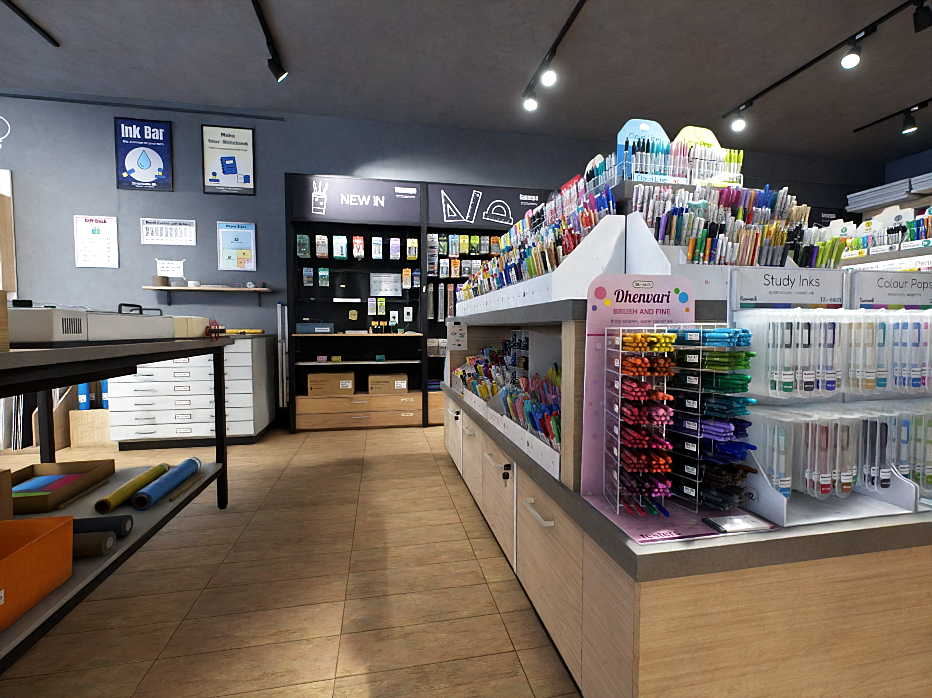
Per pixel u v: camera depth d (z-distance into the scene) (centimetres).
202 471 207.9
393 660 120.9
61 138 368.0
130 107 376.3
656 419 79.5
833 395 100.1
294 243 396.5
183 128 385.5
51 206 368.9
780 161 500.1
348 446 340.8
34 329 102.8
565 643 105.3
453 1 265.7
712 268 101.8
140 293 385.0
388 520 209.2
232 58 321.3
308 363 384.0
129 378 321.8
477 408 194.3
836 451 88.8
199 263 393.2
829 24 286.4
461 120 417.7
